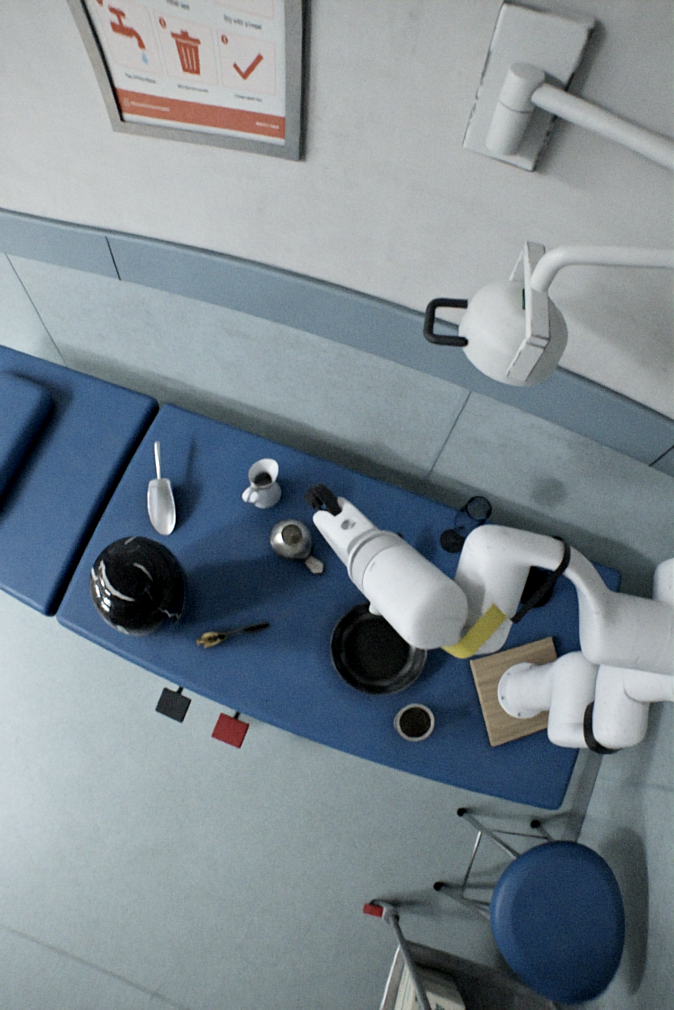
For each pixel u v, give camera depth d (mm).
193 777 1558
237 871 1452
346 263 898
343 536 644
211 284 1031
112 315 1294
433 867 1502
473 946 1408
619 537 1390
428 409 1211
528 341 523
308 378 1270
